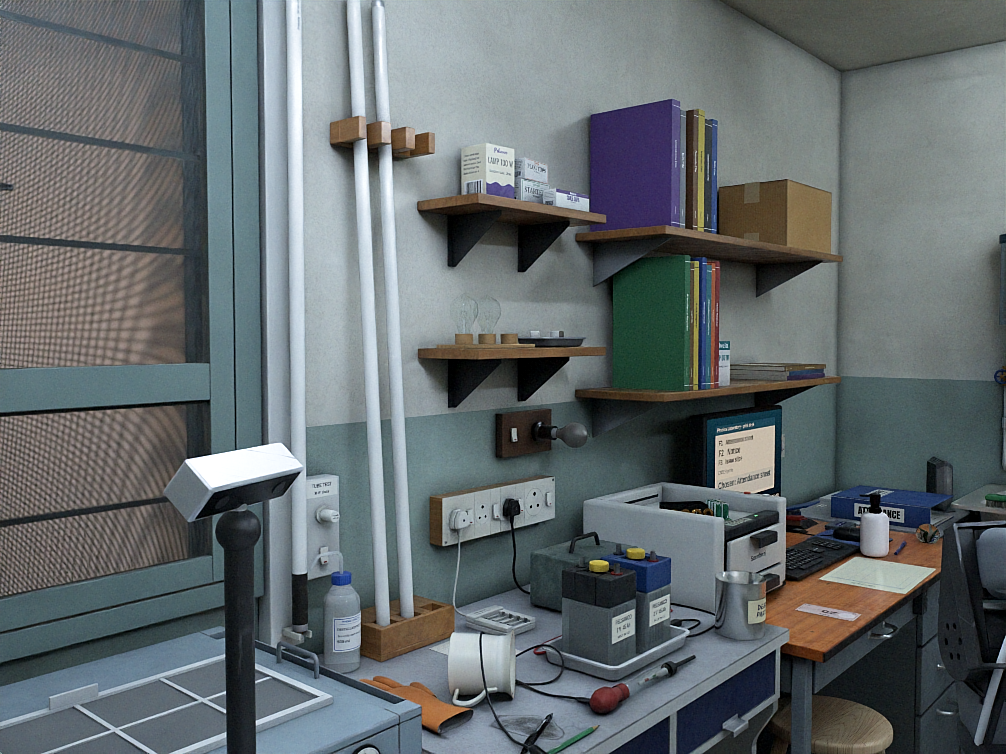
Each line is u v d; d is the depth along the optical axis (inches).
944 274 129.40
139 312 53.69
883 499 117.45
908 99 131.85
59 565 50.62
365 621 64.79
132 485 53.71
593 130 88.15
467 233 73.33
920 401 132.13
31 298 52.65
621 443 94.86
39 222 49.25
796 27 117.84
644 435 98.25
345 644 60.87
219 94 56.86
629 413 87.72
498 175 72.89
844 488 139.95
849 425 139.12
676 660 63.49
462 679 55.63
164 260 54.80
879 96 134.55
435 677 60.37
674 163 82.86
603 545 78.09
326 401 65.38
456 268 75.24
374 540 64.41
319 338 64.74
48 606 49.80
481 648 56.00
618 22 92.25
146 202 57.79
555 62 84.56
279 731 42.05
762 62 117.53
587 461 90.28
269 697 45.41
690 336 85.99
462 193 73.87
